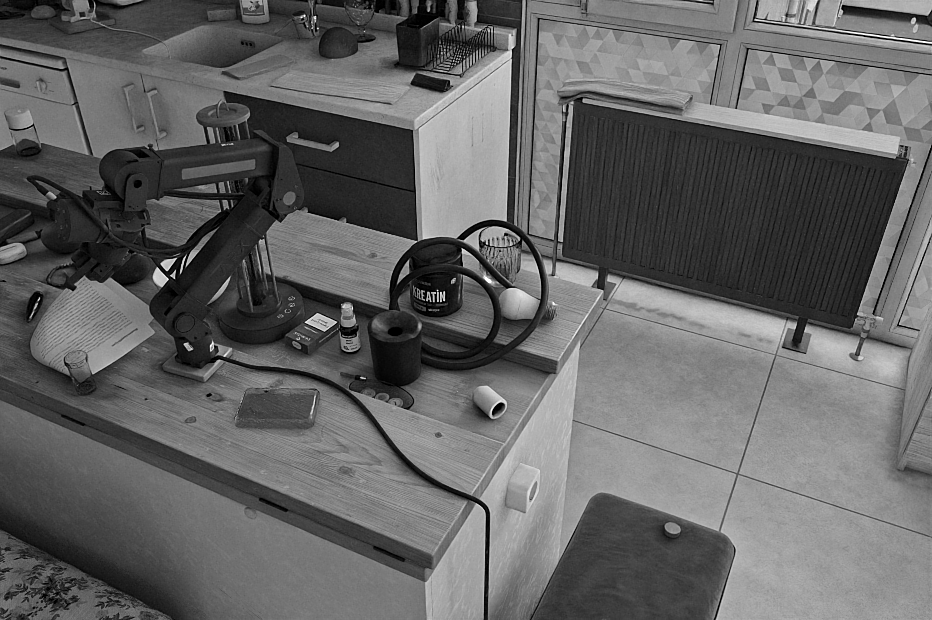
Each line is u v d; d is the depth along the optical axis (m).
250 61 2.525
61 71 2.704
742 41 2.565
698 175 2.674
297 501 1.217
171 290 1.388
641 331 2.925
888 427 2.536
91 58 2.587
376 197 2.392
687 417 2.573
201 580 1.574
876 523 2.240
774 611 2.024
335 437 1.317
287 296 1.629
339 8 2.791
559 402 1.682
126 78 2.594
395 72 2.447
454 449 1.295
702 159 2.639
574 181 2.887
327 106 2.271
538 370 1.502
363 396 1.395
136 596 1.763
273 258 1.742
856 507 2.284
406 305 1.605
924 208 2.585
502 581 1.648
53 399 1.395
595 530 1.664
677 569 1.584
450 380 1.481
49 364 1.429
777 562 2.139
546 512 1.843
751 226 2.684
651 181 2.752
